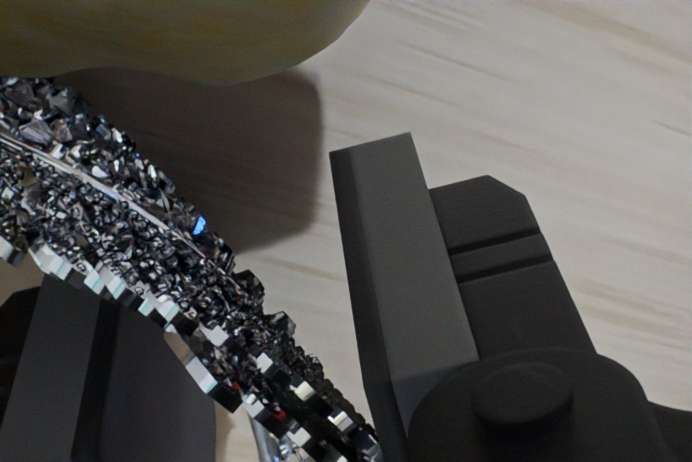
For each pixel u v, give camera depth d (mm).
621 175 123
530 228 92
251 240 121
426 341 75
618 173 123
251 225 120
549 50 112
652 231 130
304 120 113
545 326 80
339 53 108
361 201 93
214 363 81
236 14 63
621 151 121
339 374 137
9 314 100
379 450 93
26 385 81
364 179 96
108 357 82
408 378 72
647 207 127
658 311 138
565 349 69
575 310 81
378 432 73
